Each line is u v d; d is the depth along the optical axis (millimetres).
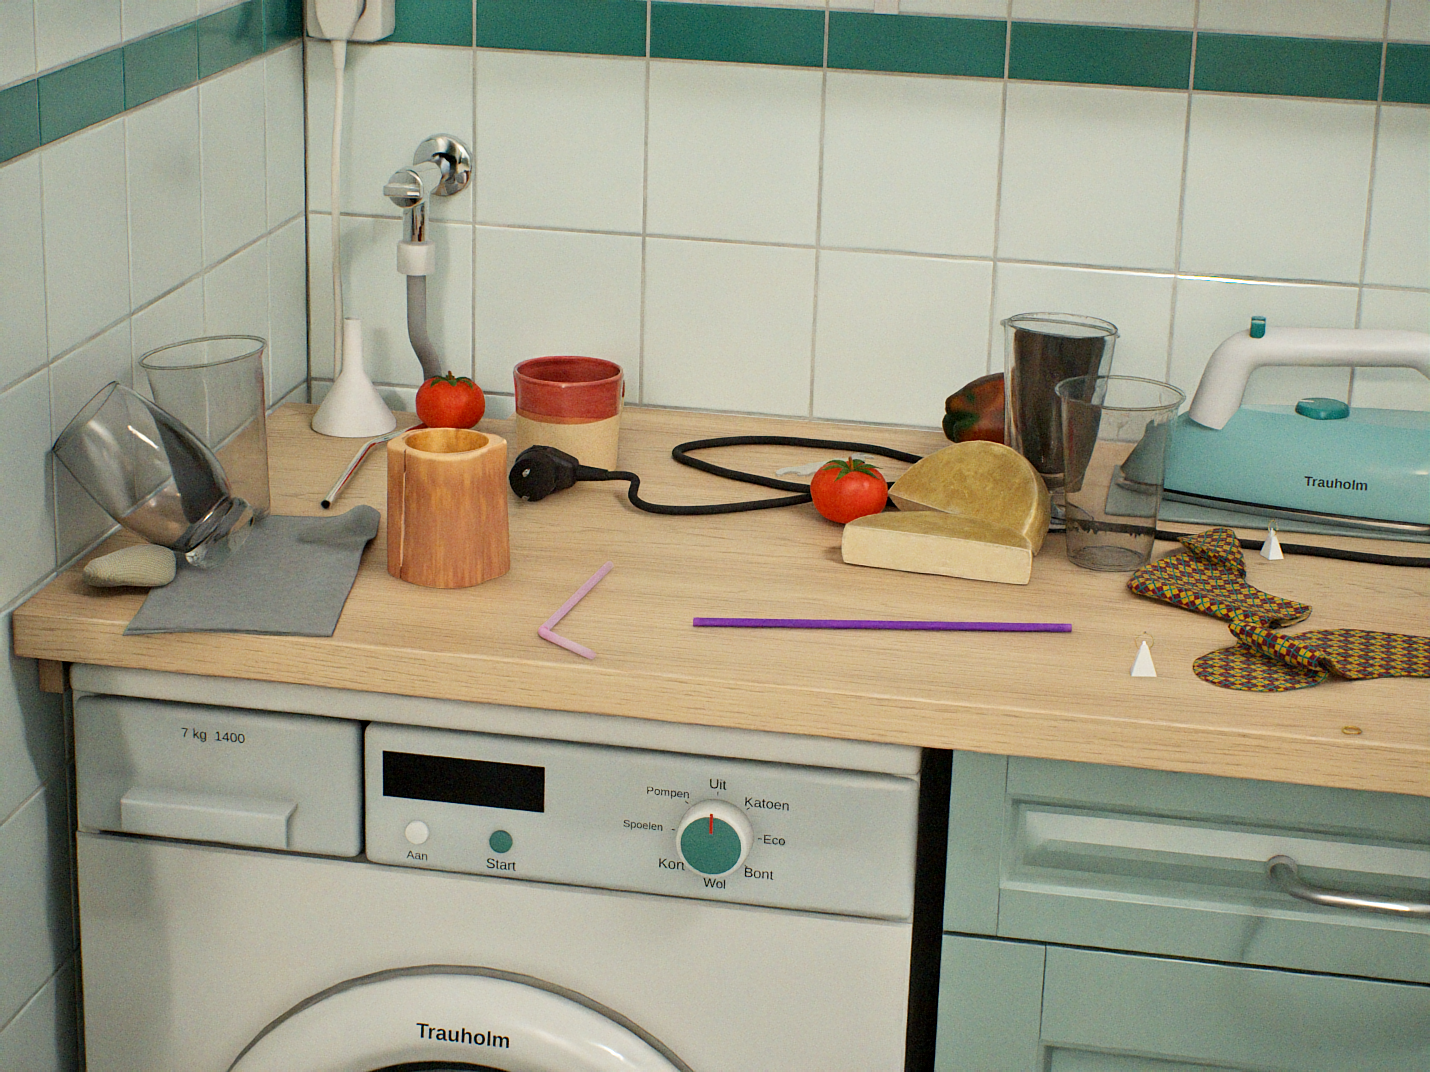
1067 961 1954
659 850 1988
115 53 2091
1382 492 2232
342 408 2415
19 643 1993
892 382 2484
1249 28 2340
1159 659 1962
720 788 1965
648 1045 2029
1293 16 2331
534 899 2022
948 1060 1993
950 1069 1994
